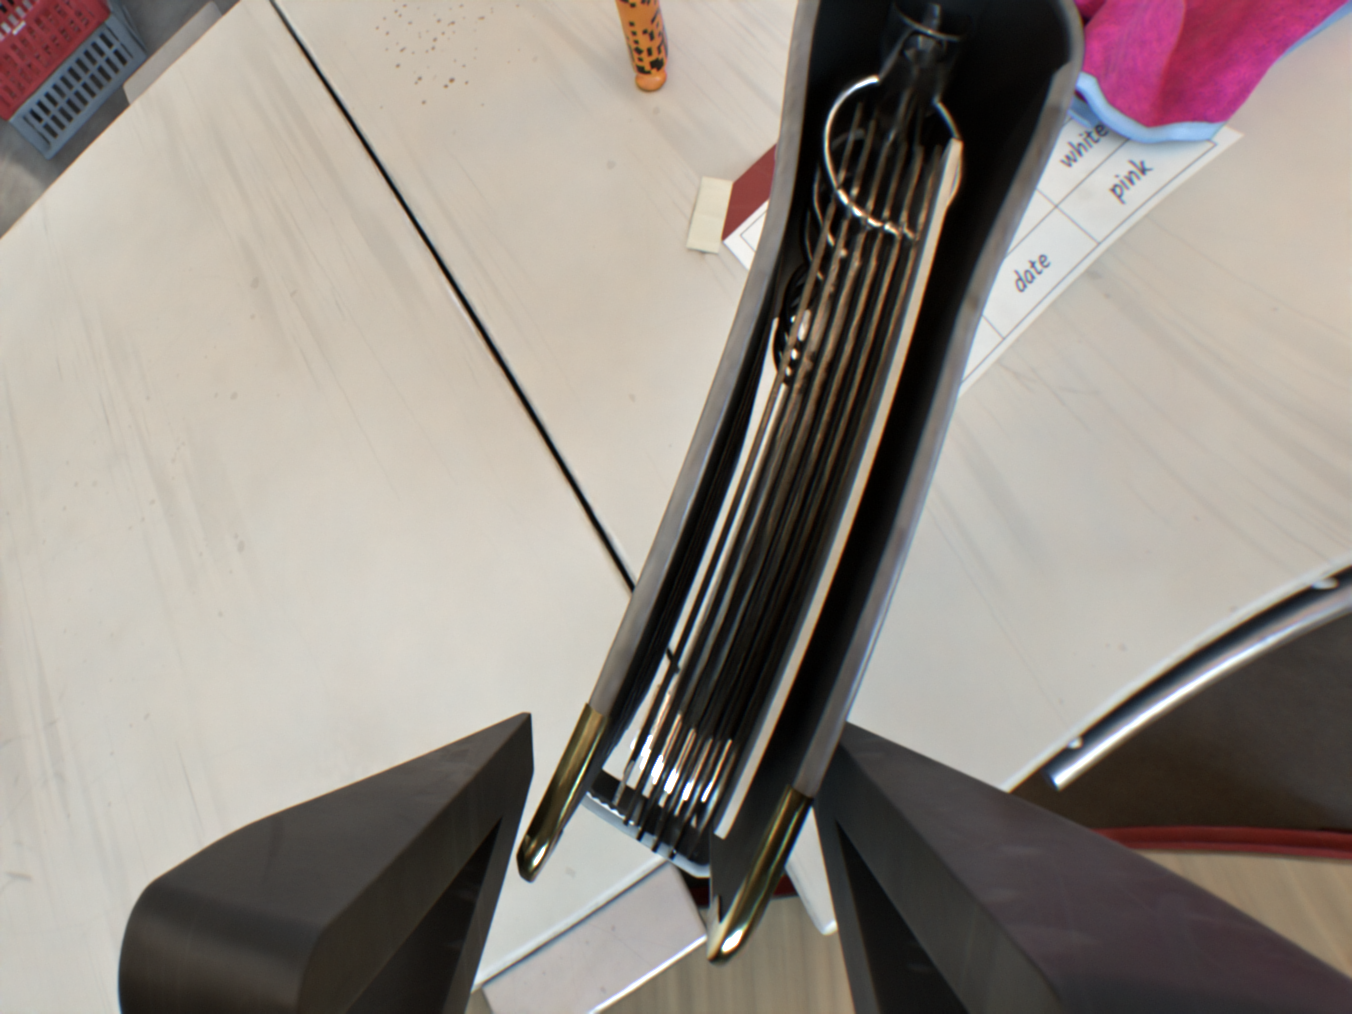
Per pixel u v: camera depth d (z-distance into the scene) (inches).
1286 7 11.36
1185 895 2.19
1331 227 10.93
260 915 2.95
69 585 21.48
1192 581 10.39
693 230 16.46
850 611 4.16
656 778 4.91
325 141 22.25
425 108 20.98
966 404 12.86
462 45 21.11
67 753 19.78
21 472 23.78
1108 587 10.90
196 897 3.06
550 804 4.34
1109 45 12.16
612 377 16.41
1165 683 13.15
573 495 16.10
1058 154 13.10
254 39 25.19
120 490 21.67
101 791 18.96
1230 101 11.57
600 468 15.95
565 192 18.27
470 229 19.15
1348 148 11.16
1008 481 12.14
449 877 3.99
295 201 22.03
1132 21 12.12
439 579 16.81
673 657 4.87
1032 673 11.12
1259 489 10.35
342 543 18.11
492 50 20.59
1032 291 12.72
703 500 5.40
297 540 18.67
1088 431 11.67
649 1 16.23
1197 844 28.27
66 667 20.65
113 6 90.59
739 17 17.50
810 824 12.18
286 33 24.60
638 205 17.31
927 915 2.75
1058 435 11.90
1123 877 2.31
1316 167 11.24
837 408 4.68
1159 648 10.35
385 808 3.91
